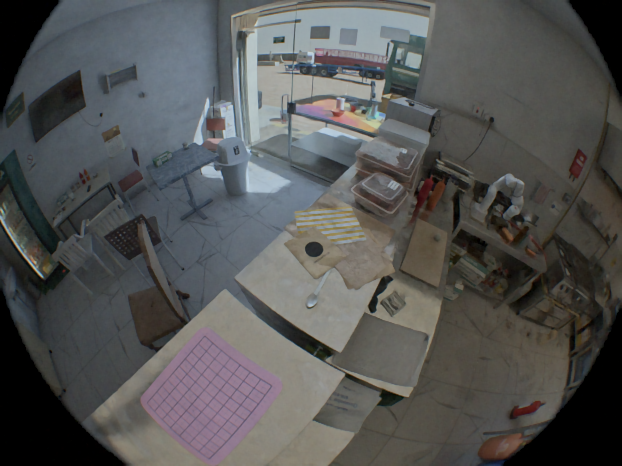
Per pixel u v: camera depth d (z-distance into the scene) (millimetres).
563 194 904
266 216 2362
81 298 977
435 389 912
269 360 309
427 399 855
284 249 635
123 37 1097
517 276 1320
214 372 264
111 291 1239
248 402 229
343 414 432
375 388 604
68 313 720
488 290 1462
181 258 1774
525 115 970
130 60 1421
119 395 120
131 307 937
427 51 1277
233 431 168
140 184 2459
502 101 1078
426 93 1514
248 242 2047
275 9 2002
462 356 1096
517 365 762
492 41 819
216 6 1948
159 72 1935
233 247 1976
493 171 1456
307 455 280
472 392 767
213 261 1813
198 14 1821
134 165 2250
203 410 189
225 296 407
